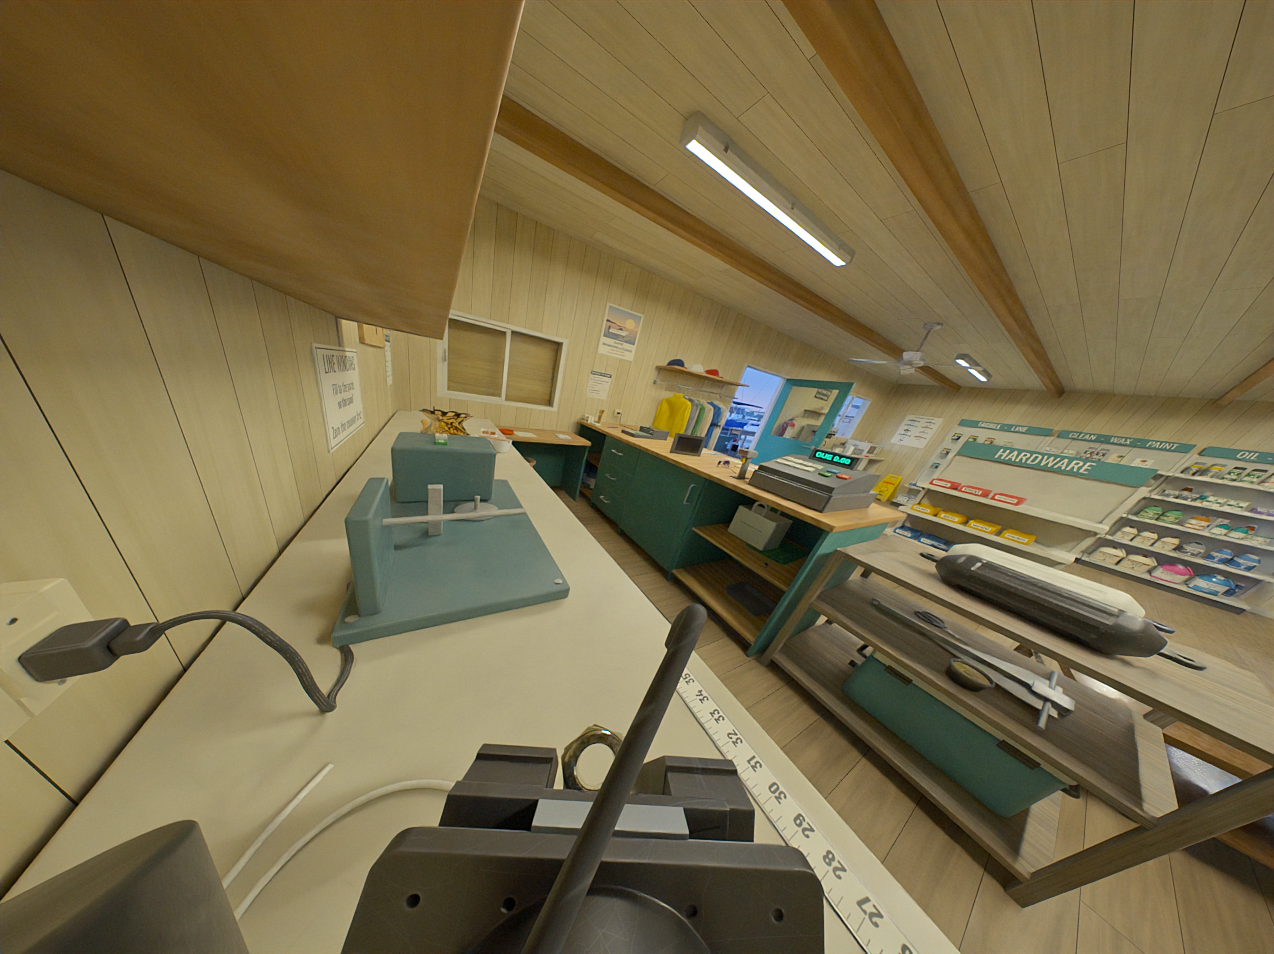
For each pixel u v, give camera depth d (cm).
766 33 85.1
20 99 10.6
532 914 6.5
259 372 43.2
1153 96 83.8
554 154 132.8
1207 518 311.7
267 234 20.6
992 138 102.3
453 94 7.4
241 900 17.6
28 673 16.1
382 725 27.0
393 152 9.9
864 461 529.8
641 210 161.0
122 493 24.4
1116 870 63.9
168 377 28.6
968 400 476.7
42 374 19.5
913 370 295.7
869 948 19.7
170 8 6.5
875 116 93.3
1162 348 231.5
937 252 166.2
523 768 9.9
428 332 73.3
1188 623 256.4
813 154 120.2
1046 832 83.7
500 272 212.6
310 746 24.8
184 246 28.5
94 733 22.4
